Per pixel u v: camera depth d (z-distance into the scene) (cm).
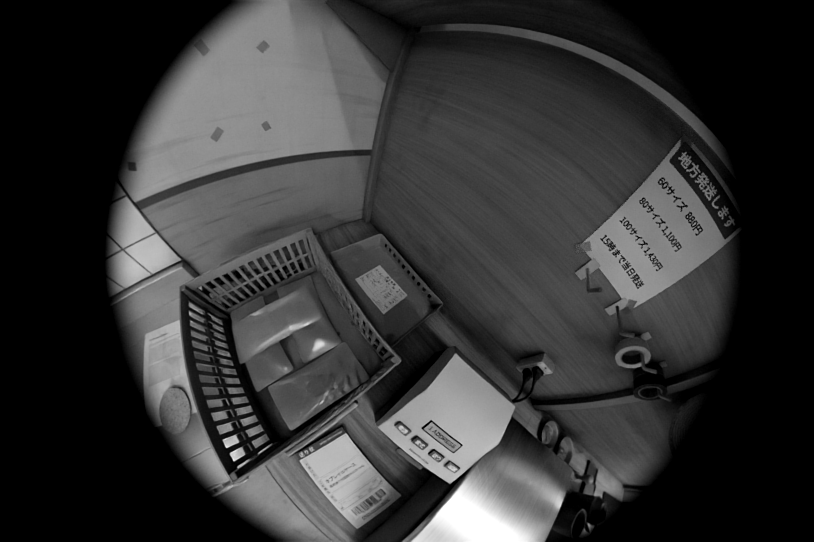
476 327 41.3
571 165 15.6
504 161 22.1
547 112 14.5
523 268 26.8
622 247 13.8
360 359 31.0
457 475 13.6
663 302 10.0
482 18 9.6
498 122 19.7
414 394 20.9
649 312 11.8
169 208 10.6
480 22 10.5
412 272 47.1
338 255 43.5
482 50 14.5
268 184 27.3
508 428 20.7
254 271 25.6
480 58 15.5
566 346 24.2
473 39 13.9
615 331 16.5
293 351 26.1
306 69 15.9
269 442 11.6
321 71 17.9
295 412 18.7
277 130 21.1
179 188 11.0
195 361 8.7
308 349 27.8
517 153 20.2
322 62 16.6
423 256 45.6
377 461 18.0
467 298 39.8
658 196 8.5
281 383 20.9
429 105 25.7
